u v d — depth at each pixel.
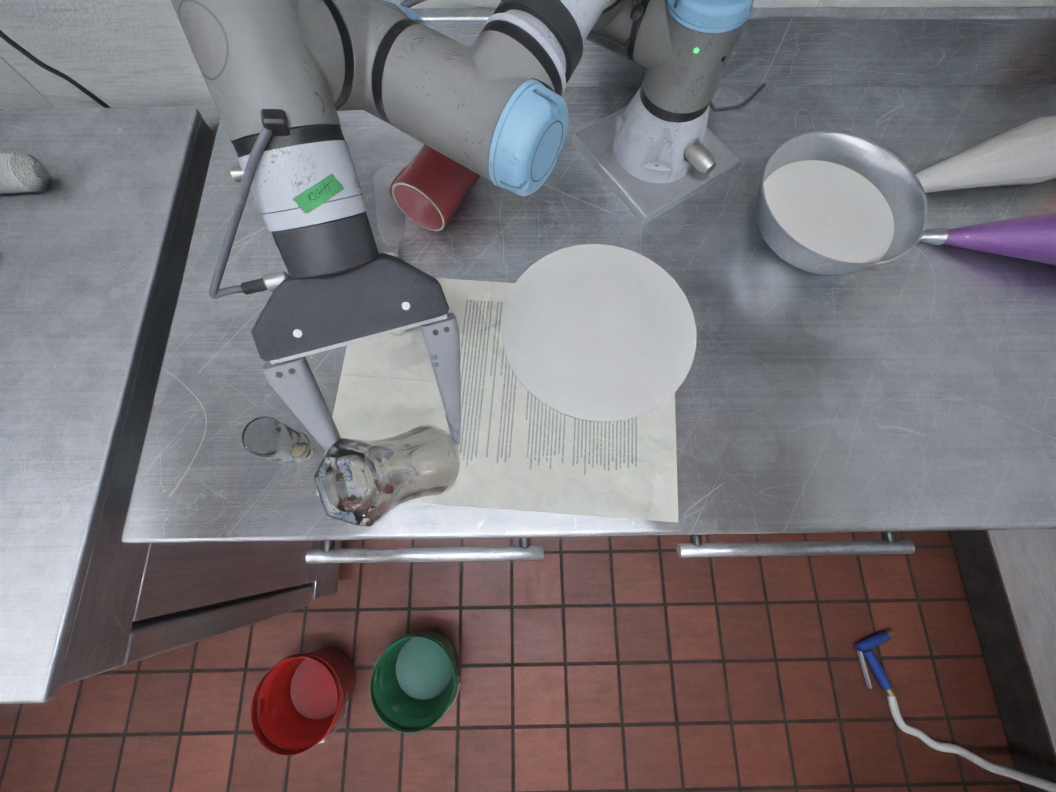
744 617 1.309
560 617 1.306
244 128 0.243
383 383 0.563
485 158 0.279
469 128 0.272
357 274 0.299
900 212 0.580
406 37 0.274
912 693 1.256
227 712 1.231
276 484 0.526
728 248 0.625
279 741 1.085
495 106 0.263
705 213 0.641
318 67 0.253
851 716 1.238
